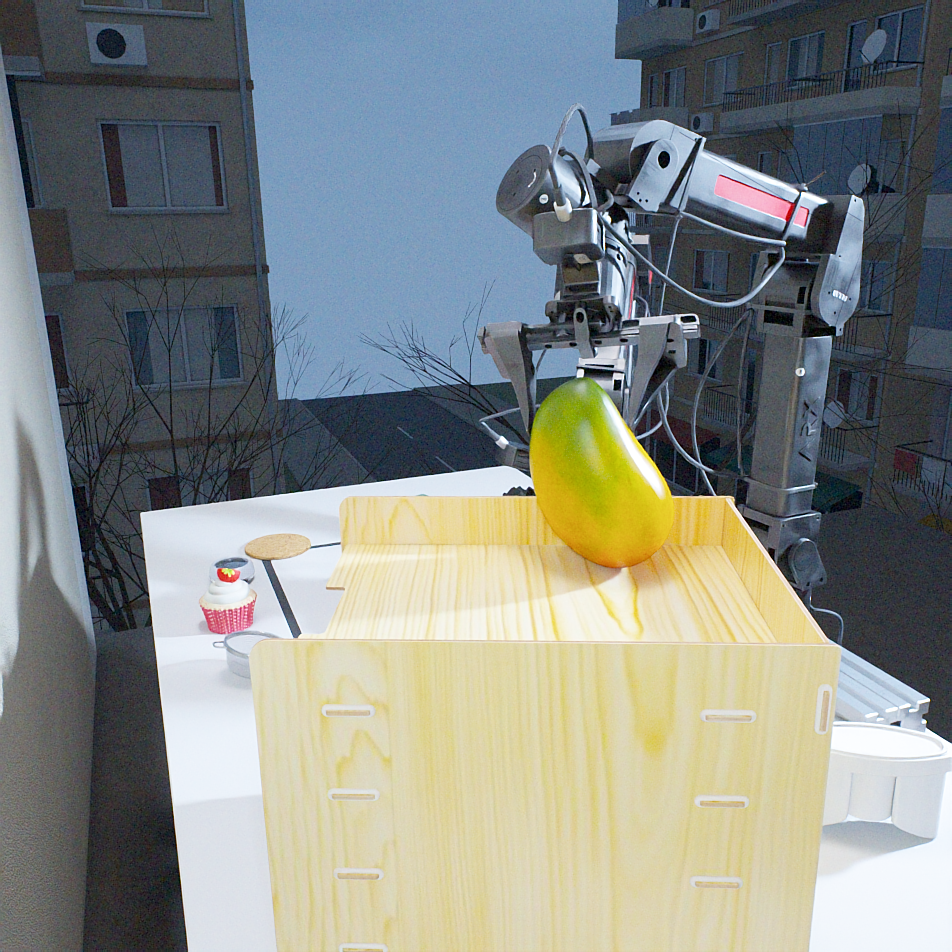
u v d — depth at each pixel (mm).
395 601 638
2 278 1650
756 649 481
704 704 492
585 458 634
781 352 890
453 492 1632
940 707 2334
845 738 731
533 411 697
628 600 633
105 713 2364
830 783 723
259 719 509
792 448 899
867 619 2822
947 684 2443
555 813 518
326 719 507
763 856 519
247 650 1029
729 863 522
